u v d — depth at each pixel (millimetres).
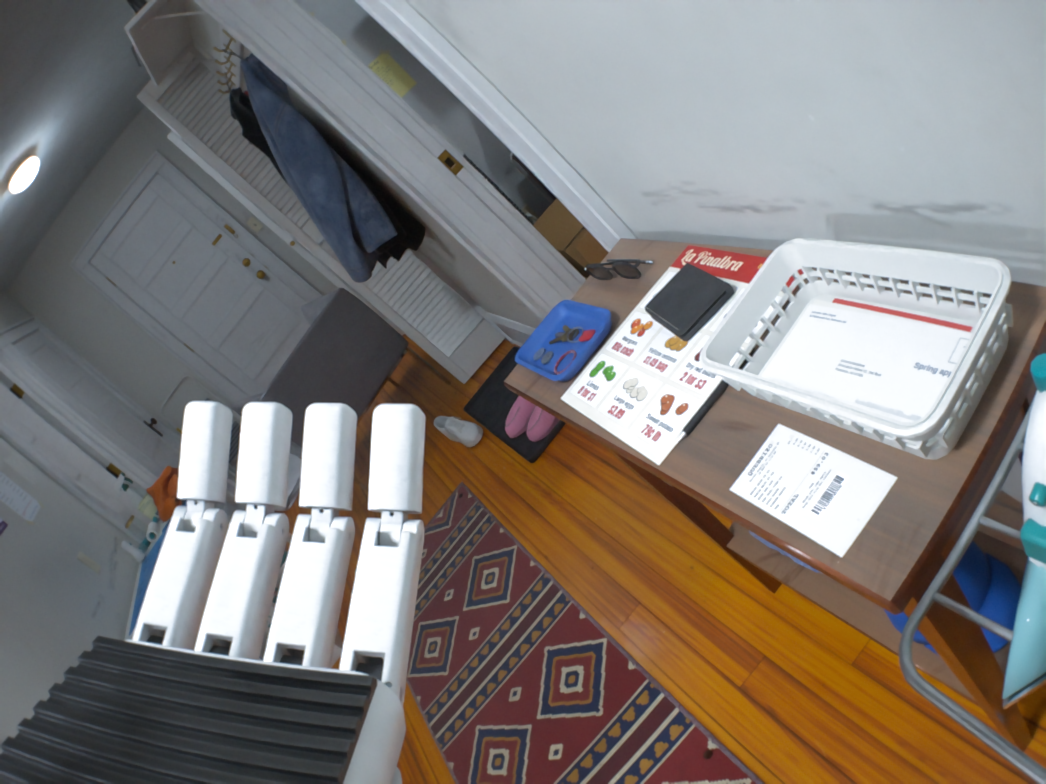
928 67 457
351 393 3228
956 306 554
